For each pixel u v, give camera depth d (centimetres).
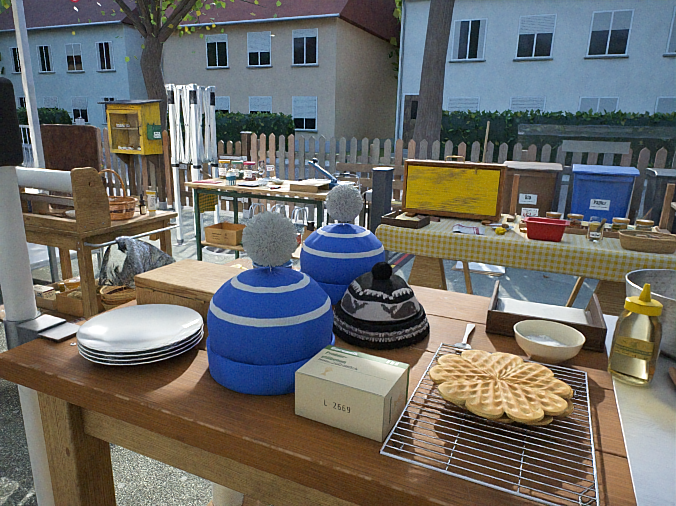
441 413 59.3
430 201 261.4
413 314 84.6
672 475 52.7
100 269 402.1
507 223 253.2
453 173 252.9
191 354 77.4
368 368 61.8
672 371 73.1
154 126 643.8
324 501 61.6
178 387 67.8
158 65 763.7
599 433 59.8
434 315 96.1
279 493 64.5
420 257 236.5
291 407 63.7
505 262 215.9
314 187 332.2
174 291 91.6
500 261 216.7
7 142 78.2
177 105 459.6
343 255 97.2
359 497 52.3
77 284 256.6
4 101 77.0
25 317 85.6
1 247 81.4
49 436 80.1
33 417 90.2
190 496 165.8
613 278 199.5
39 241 208.6
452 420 61.7
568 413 58.8
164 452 72.4
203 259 449.1
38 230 201.6
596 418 62.9
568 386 64.5
